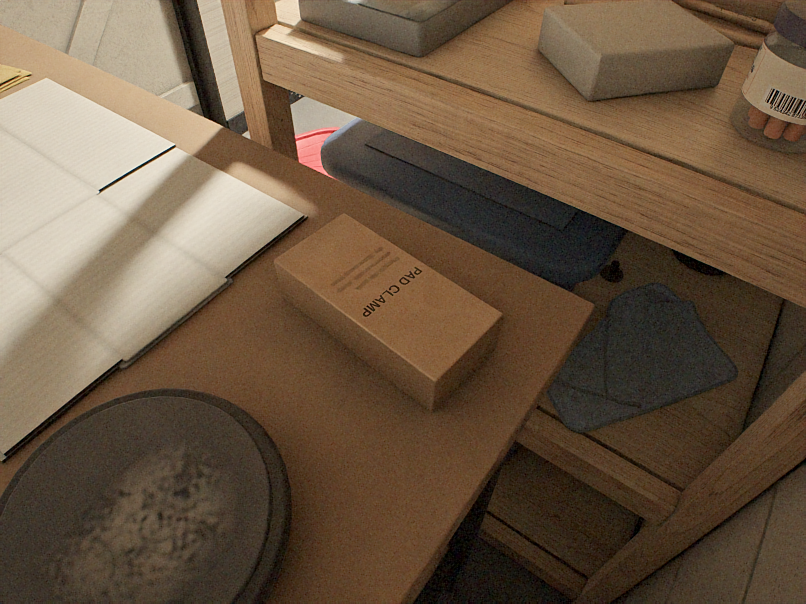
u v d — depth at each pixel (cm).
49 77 65.0
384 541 29.9
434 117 45.2
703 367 71.9
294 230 46.5
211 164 52.7
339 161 66.2
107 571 25.3
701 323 76.1
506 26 53.0
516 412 35.2
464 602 95.2
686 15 46.0
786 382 59.7
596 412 67.5
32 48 70.6
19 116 57.7
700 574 53.3
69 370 36.2
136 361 37.6
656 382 70.3
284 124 61.4
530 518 98.2
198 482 28.3
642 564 70.0
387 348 33.9
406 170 65.0
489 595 96.0
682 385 70.0
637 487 61.4
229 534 26.6
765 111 38.1
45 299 40.3
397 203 63.1
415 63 47.6
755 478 47.9
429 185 63.2
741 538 48.2
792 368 60.2
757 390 69.9
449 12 48.3
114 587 24.8
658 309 76.4
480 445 33.7
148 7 153.0
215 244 44.3
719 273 83.1
